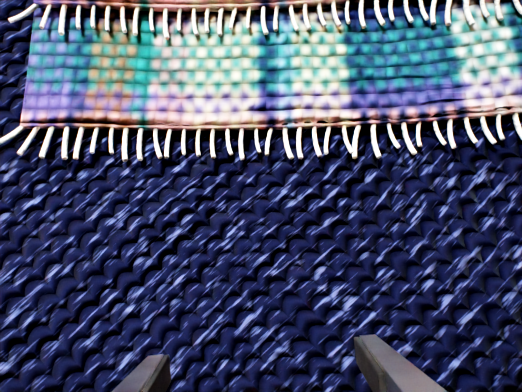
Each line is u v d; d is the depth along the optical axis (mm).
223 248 294
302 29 330
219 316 283
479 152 307
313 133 308
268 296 285
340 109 310
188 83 319
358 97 312
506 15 326
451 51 319
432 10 325
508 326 277
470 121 313
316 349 276
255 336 279
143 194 306
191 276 290
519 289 282
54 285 291
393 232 294
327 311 282
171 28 333
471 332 276
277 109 311
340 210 299
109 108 315
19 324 286
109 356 279
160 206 303
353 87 314
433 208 297
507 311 279
